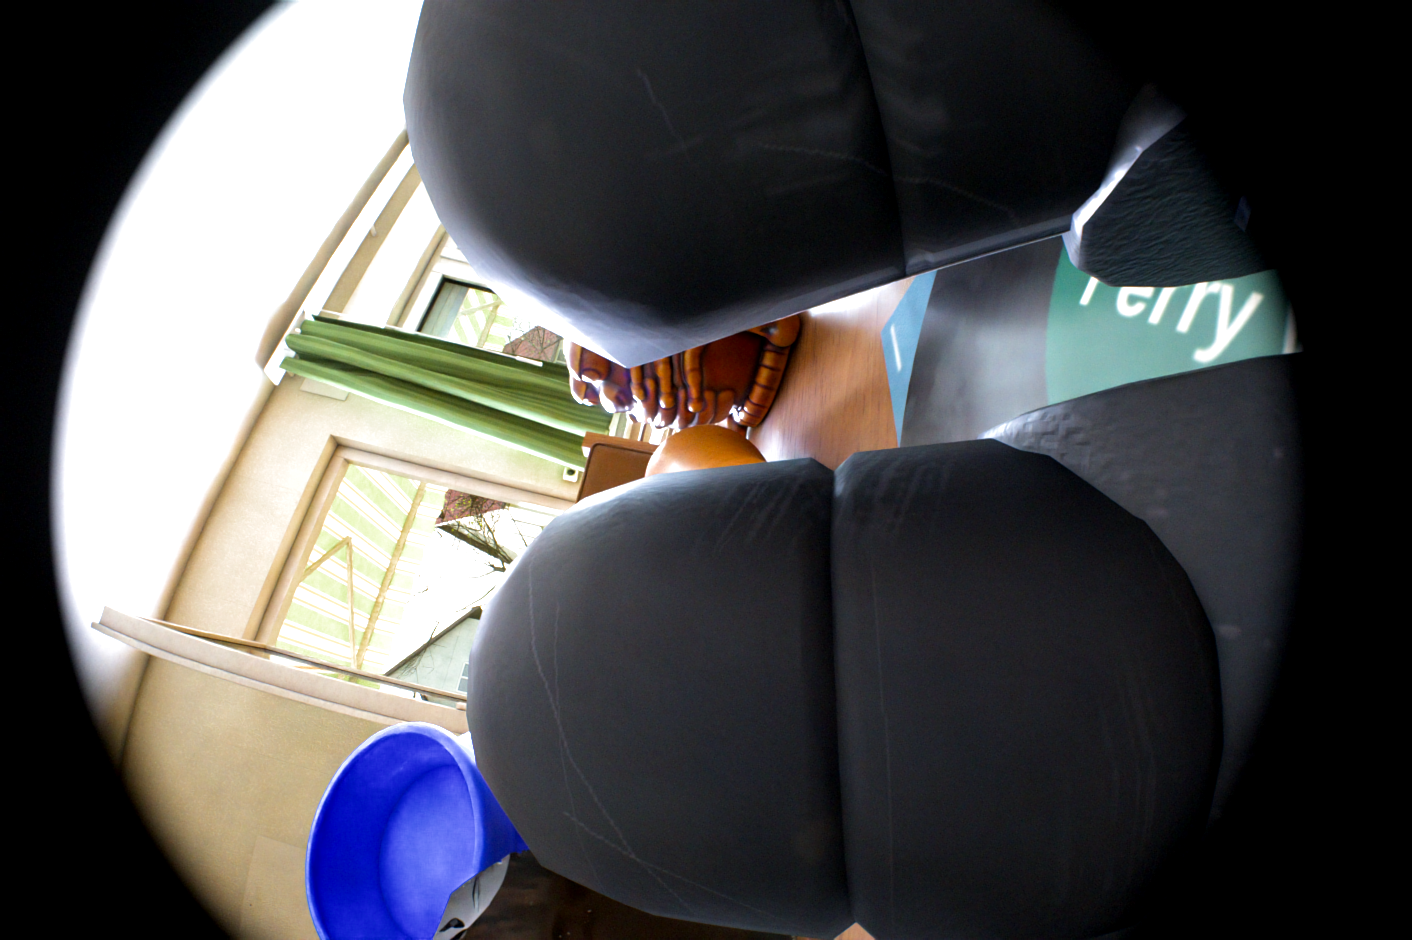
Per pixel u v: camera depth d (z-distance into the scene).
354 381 2.336
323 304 2.580
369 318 2.703
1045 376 0.081
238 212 1.910
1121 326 0.067
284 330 2.438
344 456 2.522
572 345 0.267
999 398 0.091
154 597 1.924
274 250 2.203
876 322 0.178
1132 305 0.066
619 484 0.770
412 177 3.130
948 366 0.110
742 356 0.272
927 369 0.118
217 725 1.909
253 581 2.140
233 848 1.758
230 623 2.059
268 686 1.255
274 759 1.918
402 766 0.265
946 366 0.111
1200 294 0.055
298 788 1.901
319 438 2.428
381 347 2.432
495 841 0.209
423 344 2.572
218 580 2.107
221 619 2.056
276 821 1.838
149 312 1.609
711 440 0.216
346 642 3.471
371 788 0.259
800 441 0.228
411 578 3.898
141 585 1.838
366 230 2.779
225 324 2.028
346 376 2.331
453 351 2.593
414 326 2.836
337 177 2.493
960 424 0.101
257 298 2.183
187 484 2.019
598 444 0.797
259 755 1.909
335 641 3.343
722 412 0.292
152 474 1.808
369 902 0.235
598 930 0.127
